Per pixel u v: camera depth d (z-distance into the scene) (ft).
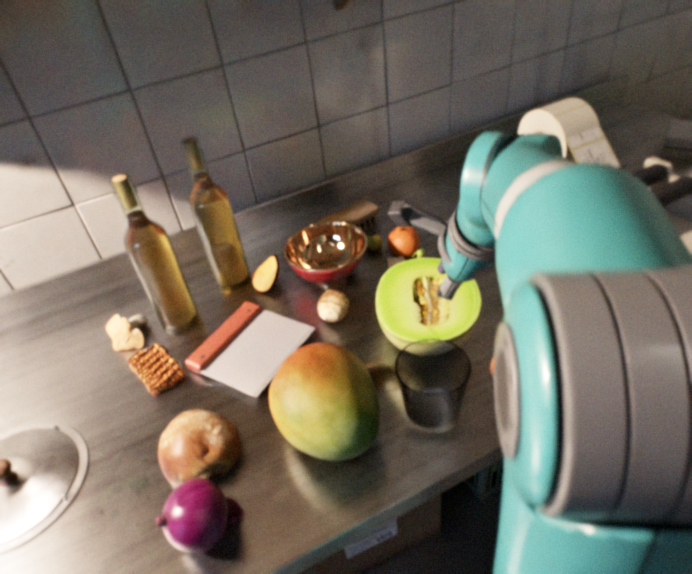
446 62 3.534
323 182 3.497
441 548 3.980
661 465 0.503
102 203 3.039
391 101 3.512
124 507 2.128
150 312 3.018
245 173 3.332
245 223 3.392
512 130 3.974
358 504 2.023
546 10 3.659
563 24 3.791
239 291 3.066
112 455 2.321
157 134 2.962
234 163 3.262
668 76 4.604
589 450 0.509
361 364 2.162
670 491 0.515
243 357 2.619
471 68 3.649
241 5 2.788
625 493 0.524
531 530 0.688
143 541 2.013
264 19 2.877
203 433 2.125
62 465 2.280
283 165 3.420
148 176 3.070
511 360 0.593
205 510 1.832
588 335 0.524
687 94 4.858
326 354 2.114
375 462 2.147
